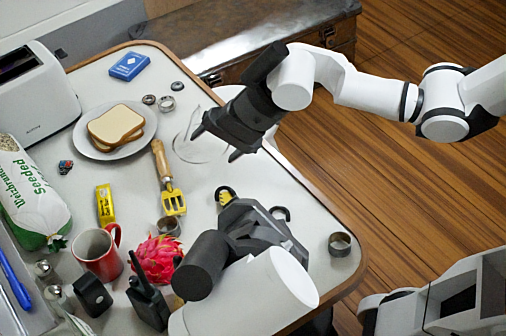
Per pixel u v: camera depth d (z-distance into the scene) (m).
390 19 2.867
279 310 0.504
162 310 1.088
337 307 1.943
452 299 1.192
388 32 2.808
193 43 2.311
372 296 1.766
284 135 2.440
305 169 2.320
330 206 1.292
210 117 1.160
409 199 2.191
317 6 2.402
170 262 1.157
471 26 2.792
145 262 1.154
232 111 1.143
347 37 2.478
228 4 2.457
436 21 2.833
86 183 1.398
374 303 1.744
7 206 1.225
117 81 1.617
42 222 1.214
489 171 2.240
